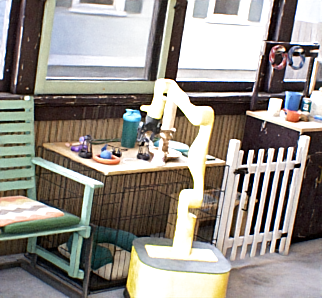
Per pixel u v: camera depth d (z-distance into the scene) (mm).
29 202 4505
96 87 5202
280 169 5596
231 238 5467
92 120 5279
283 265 5653
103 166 4699
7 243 5092
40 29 4864
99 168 4665
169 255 4582
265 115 5994
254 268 5521
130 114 5149
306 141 5679
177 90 4636
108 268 4918
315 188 6033
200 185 4564
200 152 4514
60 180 5233
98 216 5511
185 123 5814
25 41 4819
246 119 6084
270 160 5485
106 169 4648
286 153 5853
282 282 5354
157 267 4417
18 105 4664
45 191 5180
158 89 4696
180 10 5524
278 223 5707
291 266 5659
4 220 4180
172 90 4644
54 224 4319
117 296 4774
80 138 5124
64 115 5104
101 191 5474
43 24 4855
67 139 5189
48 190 5194
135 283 4551
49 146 4962
